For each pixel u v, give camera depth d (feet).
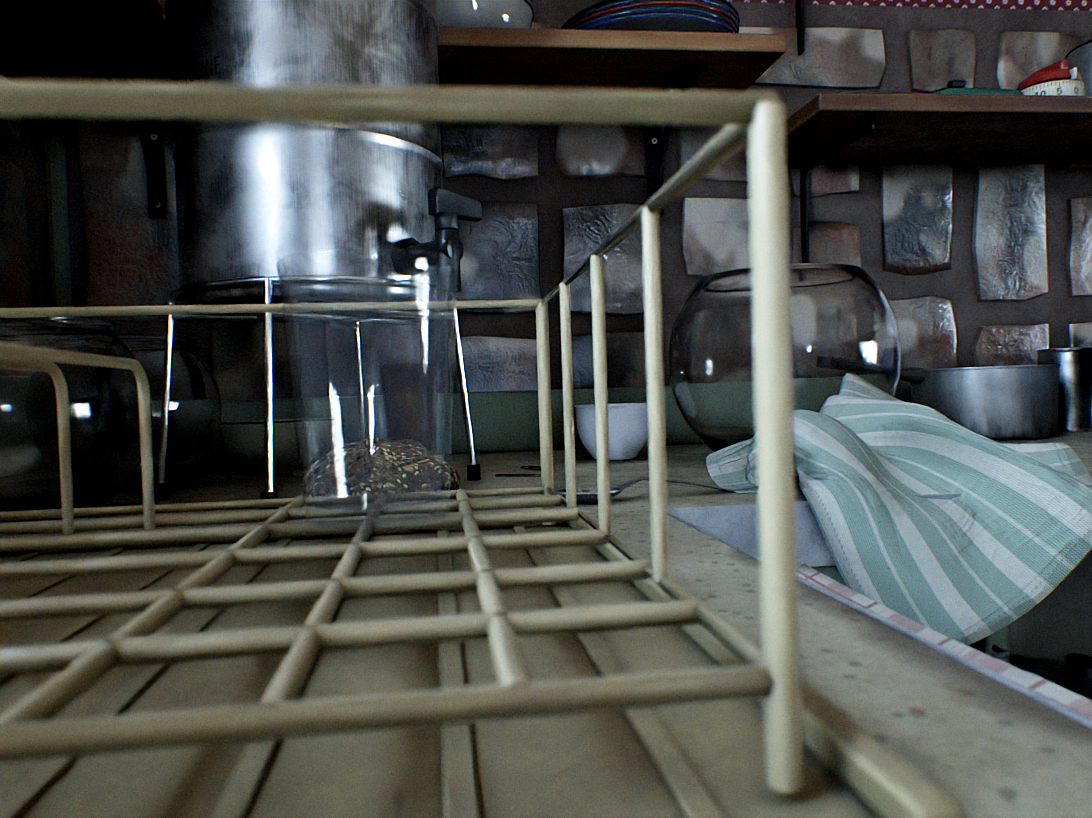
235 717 0.420
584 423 2.912
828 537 1.715
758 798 0.470
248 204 1.929
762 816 0.450
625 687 0.446
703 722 0.578
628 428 2.865
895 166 3.822
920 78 3.825
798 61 3.738
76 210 3.378
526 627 0.584
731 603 0.943
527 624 0.584
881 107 3.037
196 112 0.413
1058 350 3.658
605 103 0.438
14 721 0.420
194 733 0.415
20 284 2.999
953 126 3.258
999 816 0.467
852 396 2.015
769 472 0.452
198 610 0.941
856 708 0.628
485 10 2.945
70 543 1.023
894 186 3.817
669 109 0.443
